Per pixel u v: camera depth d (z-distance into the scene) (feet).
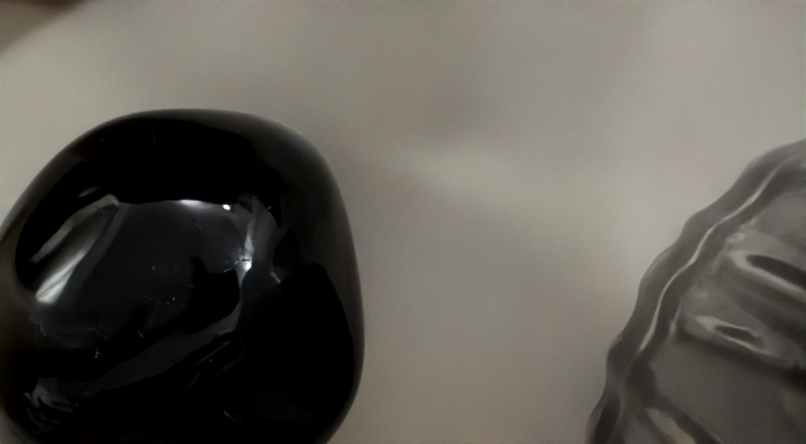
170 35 0.589
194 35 0.589
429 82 0.594
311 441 0.543
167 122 0.542
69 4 0.587
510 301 0.599
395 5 0.592
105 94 0.589
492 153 0.596
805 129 0.600
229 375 0.516
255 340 0.516
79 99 0.589
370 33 0.592
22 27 0.587
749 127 0.599
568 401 0.602
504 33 0.594
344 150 0.594
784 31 0.598
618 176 0.598
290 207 0.532
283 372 0.523
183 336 0.514
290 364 0.524
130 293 0.516
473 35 0.593
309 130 0.593
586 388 0.602
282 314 0.519
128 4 0.588
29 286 0.526
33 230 0.532
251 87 0.591
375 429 0.600
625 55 0.596
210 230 0.517
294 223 0.530
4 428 0.538
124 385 0.516
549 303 0.600
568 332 0.601
